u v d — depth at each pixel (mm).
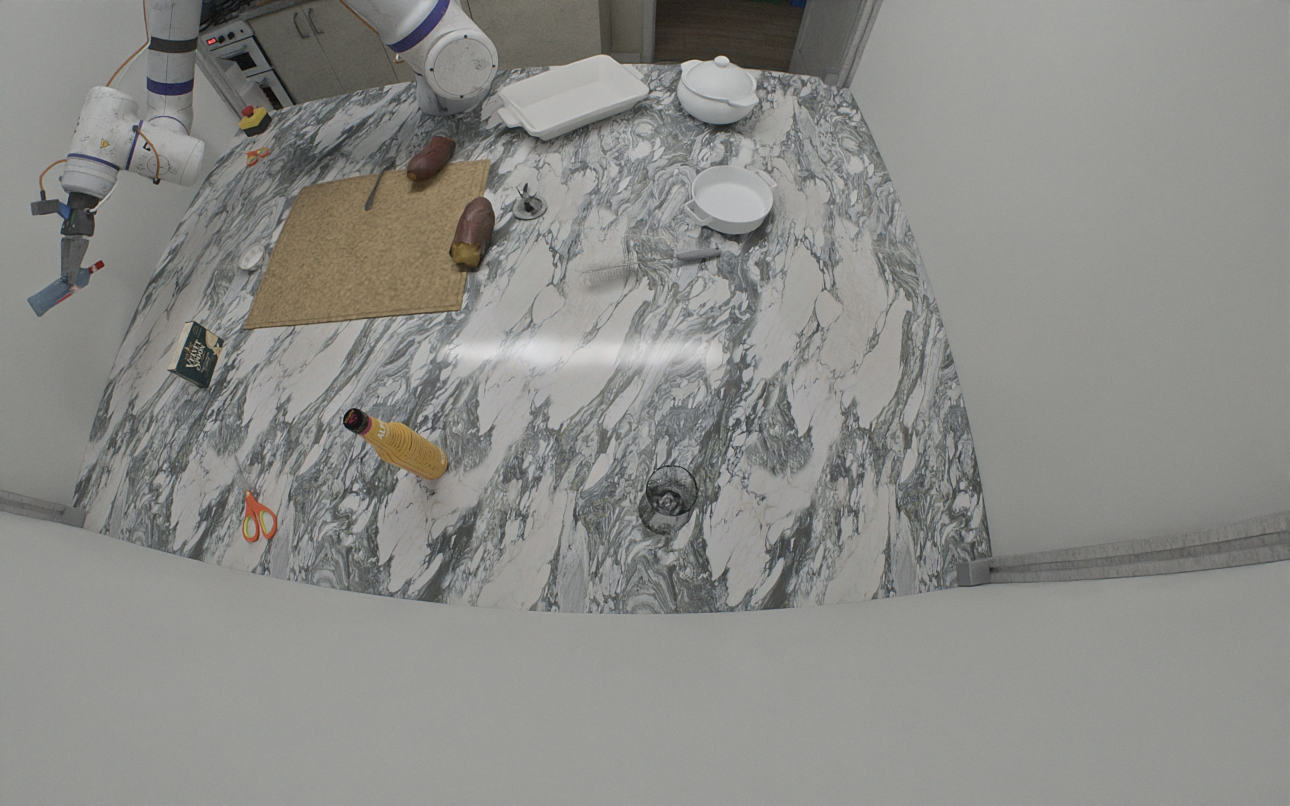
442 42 690
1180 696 85
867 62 943
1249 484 229
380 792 90
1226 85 206
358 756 108
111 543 481
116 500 599
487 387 709
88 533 515
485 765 119
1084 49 365
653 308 768
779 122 980
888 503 647
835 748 129
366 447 666
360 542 609
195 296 782
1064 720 104
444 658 264
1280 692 55
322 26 1549
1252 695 63
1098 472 423
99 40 501
